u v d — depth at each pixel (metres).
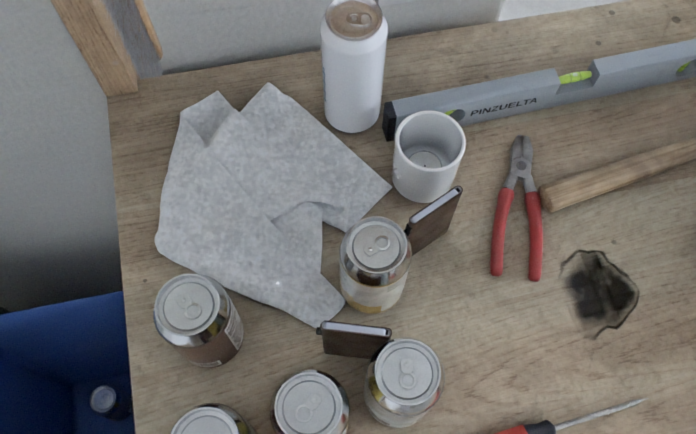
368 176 0.748
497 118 0.785
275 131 0.764
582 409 0.659
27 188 0.996
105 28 0.679
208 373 0.661
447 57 0.818
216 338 0.574
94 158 0.962
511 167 0.747
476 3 0.833
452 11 0.837
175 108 0.778
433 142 0.742
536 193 0.733
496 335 0.685
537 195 0.732
